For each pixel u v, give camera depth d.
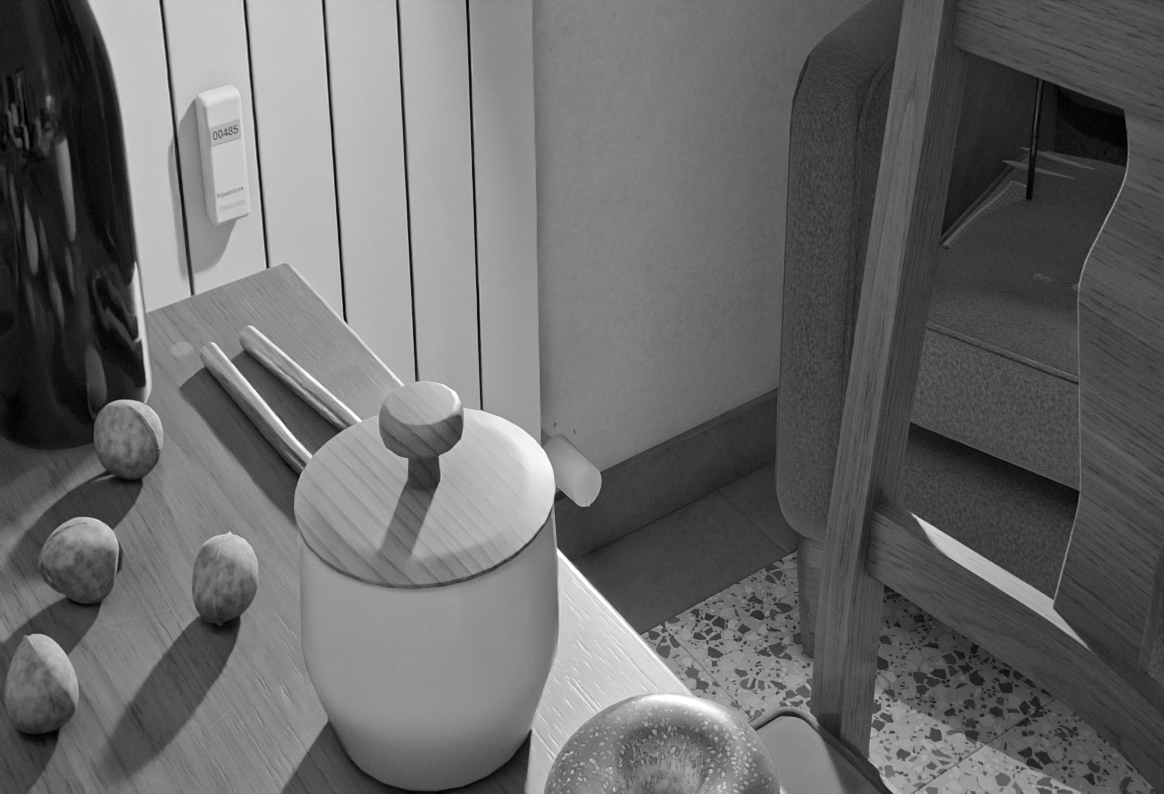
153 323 0.964
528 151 1.801
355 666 0.649
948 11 1.029
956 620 1.106
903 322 1.097
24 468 0.857
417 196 1.736
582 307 2.049
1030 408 1.656
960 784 1.857
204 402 0.901
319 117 1.641
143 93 1.528
